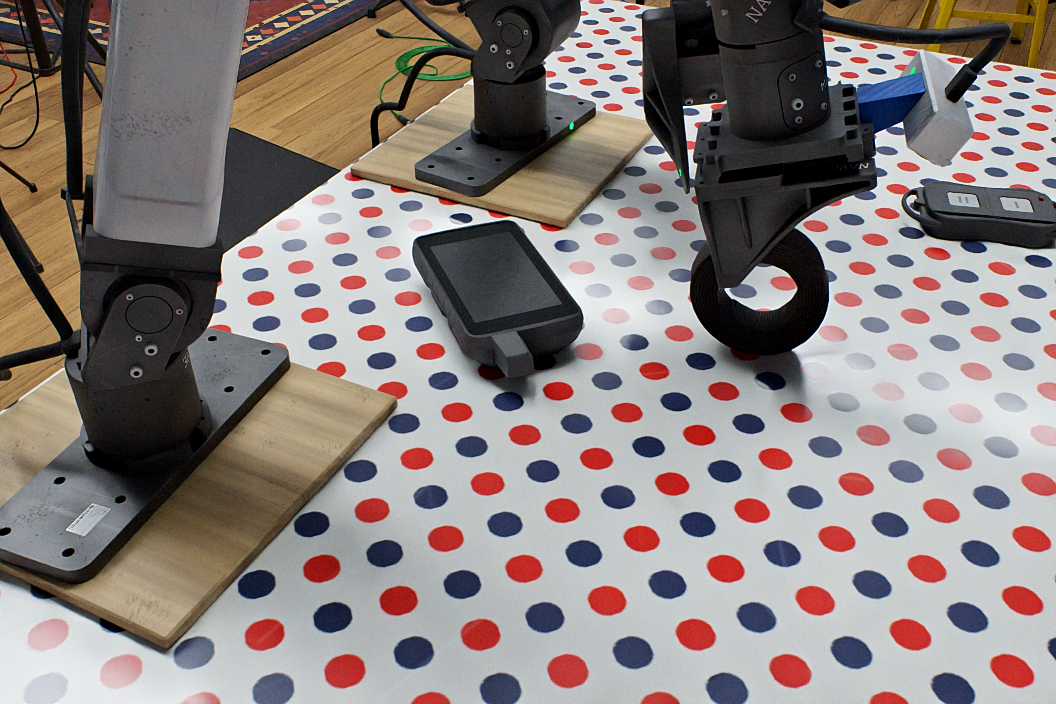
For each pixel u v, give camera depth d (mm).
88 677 483
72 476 563
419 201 854
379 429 625
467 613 514
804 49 554
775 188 586
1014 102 1023
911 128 555
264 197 2135
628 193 867
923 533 559
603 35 1167
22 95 3106
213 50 461
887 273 769
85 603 508
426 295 742
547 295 689
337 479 590
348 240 803
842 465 601
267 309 727
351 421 617
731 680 483
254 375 636
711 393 654
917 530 560
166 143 477
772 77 559
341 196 860
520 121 877
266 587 526
